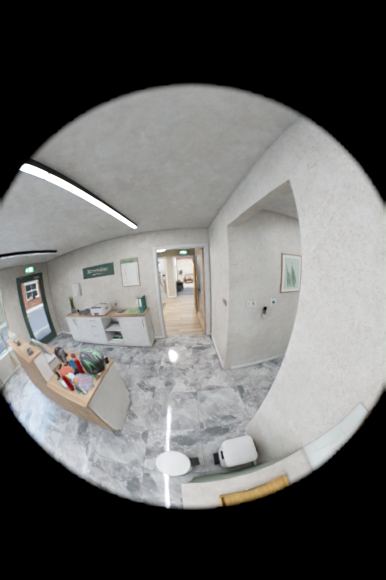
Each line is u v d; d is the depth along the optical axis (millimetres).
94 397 713
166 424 1025
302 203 334
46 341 2118
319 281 354
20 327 1167
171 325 3704
